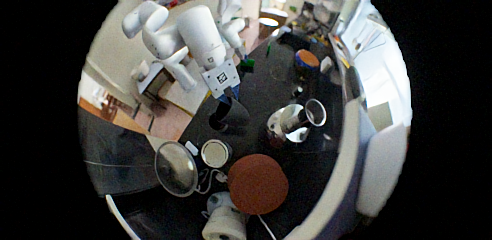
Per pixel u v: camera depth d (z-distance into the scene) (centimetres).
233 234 14.1
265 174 23.2
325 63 44.2
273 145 38.0
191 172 26.1
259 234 17.0
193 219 25.1
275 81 61.7
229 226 16.9
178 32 13.1
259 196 20.8
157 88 131.8
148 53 79.8
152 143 46.5
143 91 80.3
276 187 21.7
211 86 22.7
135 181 13.6
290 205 20.7
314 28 93.1
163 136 120.9
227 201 31.6
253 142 48.6
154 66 91.3
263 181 22.5
